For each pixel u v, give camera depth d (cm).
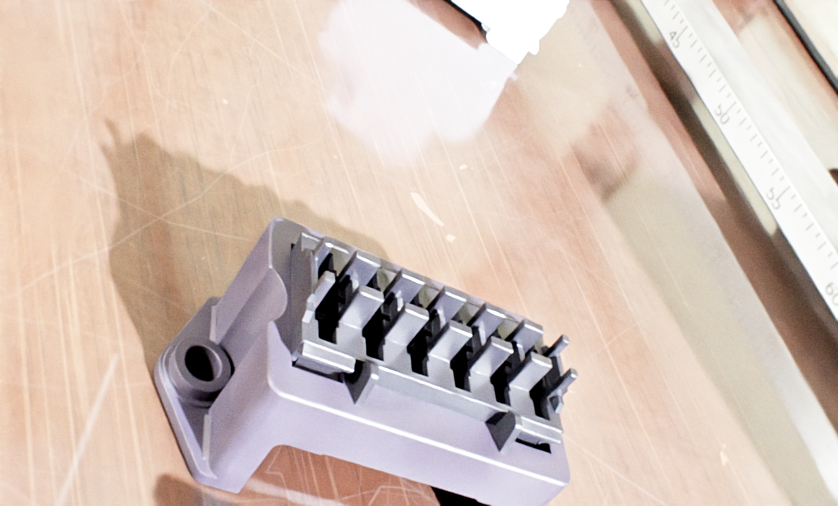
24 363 18.9
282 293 19.6
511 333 21.6
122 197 23.0
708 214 42.6
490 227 31.6
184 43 28.0
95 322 20.4
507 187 33.8
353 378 19.1
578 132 39.9
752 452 32.7
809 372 39.0
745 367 36.1
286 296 19.4
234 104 27.6
